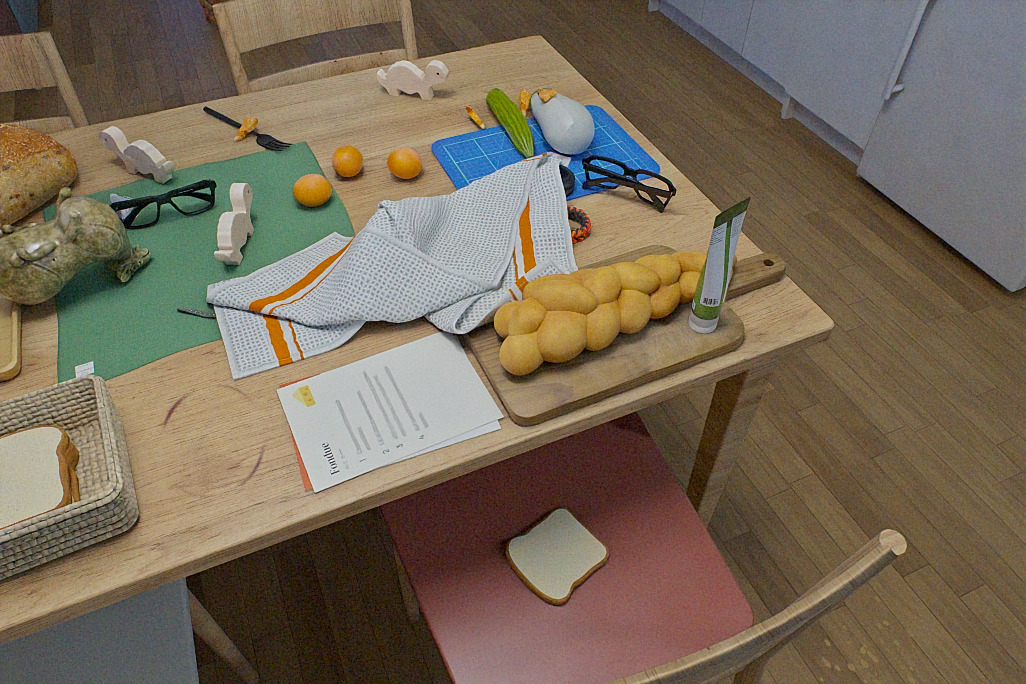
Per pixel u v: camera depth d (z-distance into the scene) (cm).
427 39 303.6
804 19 239.8
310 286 94.2
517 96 127.8
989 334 191.8
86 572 69.3
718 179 237.8
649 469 110.4
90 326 90.6
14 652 92.4
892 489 160.7
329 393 83.3
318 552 150.8
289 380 84.9
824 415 174.2
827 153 247.8
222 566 148.8
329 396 83.0
